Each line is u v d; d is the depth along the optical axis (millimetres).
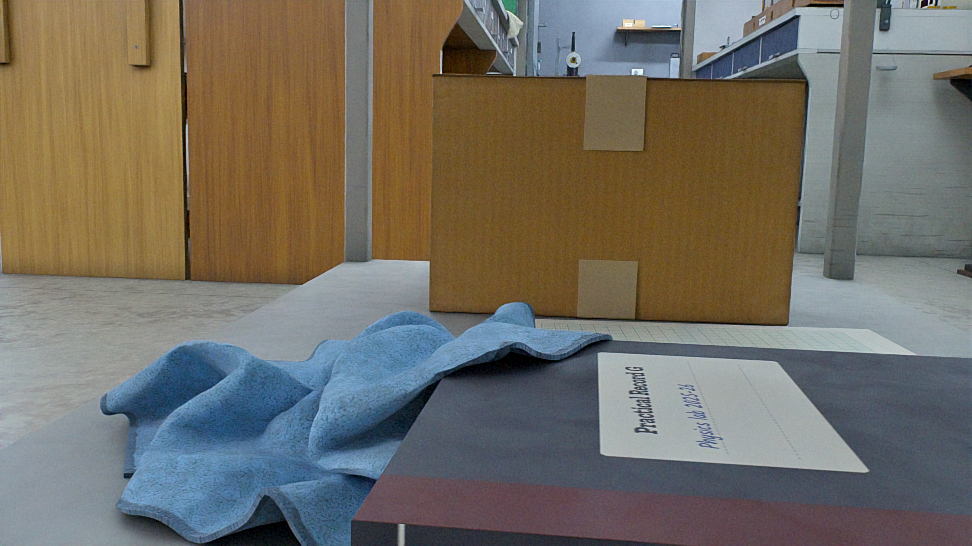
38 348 1420
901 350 624
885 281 2370
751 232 721
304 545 299
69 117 2086
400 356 406
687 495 228
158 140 2075
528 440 267
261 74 2032
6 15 2058
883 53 2885
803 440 273
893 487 237
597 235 732
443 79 727
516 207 735
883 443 272
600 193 727
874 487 236
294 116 2038
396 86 2008
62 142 2096
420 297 824
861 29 967
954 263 2791
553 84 719
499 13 3002
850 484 238
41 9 2057
